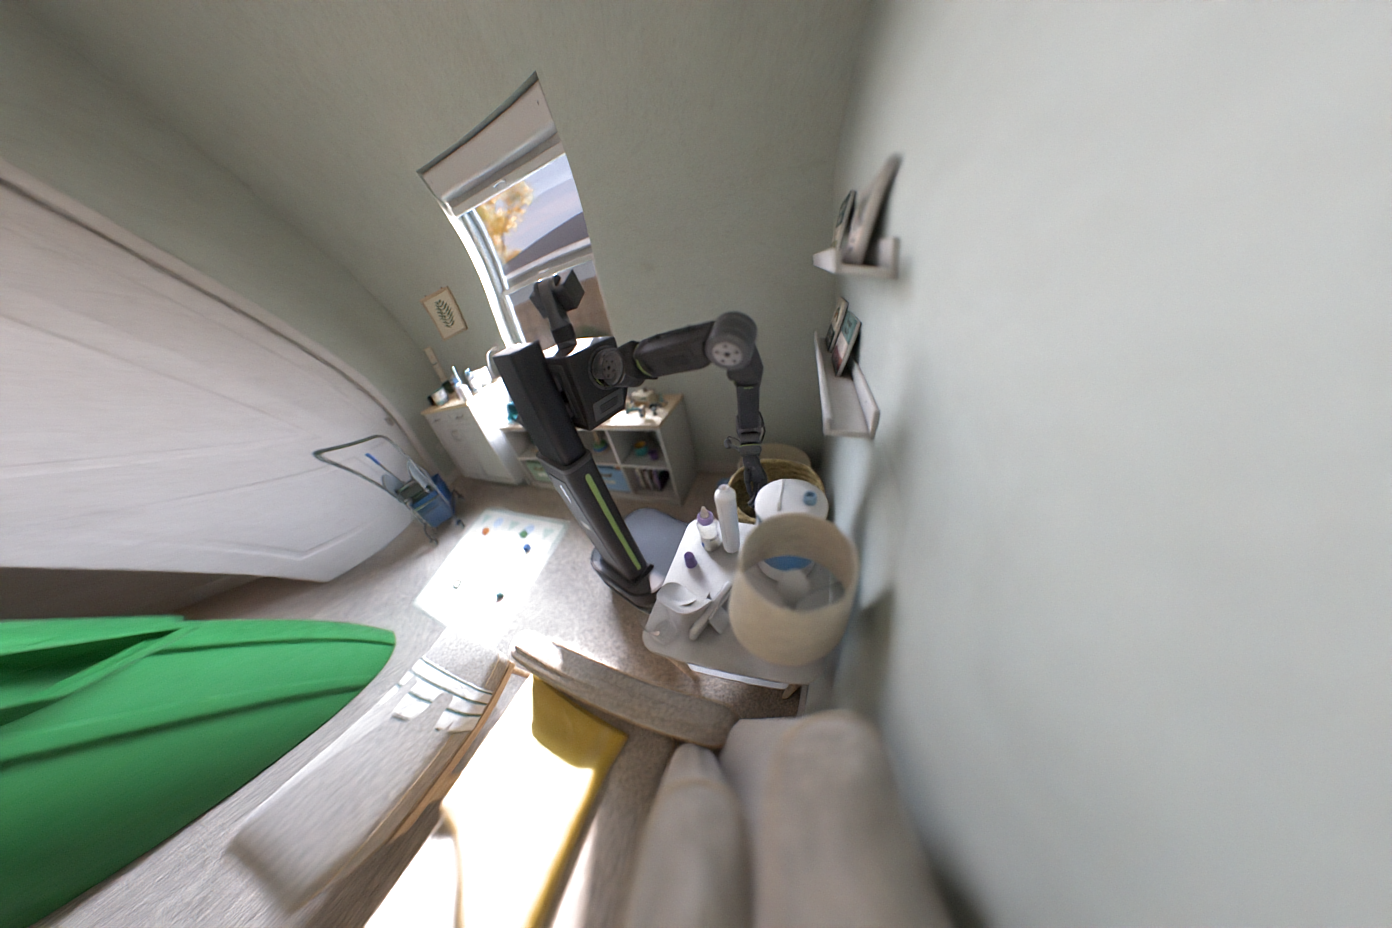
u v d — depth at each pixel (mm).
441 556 1744
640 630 1248
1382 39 86
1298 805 78
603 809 449
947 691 161
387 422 1890
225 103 1239
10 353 1213
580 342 759
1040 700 110
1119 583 91
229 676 875
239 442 1419
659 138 814
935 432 269
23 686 757
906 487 354
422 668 759
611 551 1039
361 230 1403
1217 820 86
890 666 284
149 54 1233
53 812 775
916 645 235
